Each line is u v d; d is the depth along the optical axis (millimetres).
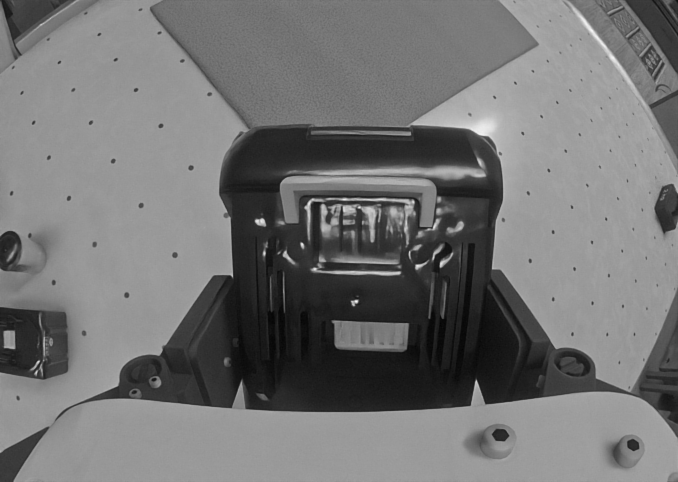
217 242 418
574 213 544
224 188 87
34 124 378
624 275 561
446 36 529
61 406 348
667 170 666
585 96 606
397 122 482
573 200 547
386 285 88
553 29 622
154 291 396
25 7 1094
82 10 407
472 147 80
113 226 393
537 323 80
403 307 89
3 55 369
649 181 629
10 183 363
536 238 516
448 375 91
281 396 110
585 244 542
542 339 74
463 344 90
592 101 610
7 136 366
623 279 559
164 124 421
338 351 105
